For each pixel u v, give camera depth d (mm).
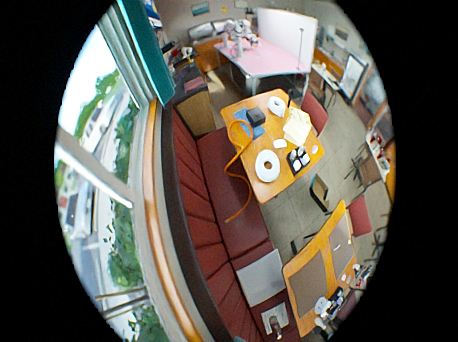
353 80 1149
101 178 194
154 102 700
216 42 2150
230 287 631
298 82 2040
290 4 1396
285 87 1876
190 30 1788
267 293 661
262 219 964
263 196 744
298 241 1154
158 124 752
